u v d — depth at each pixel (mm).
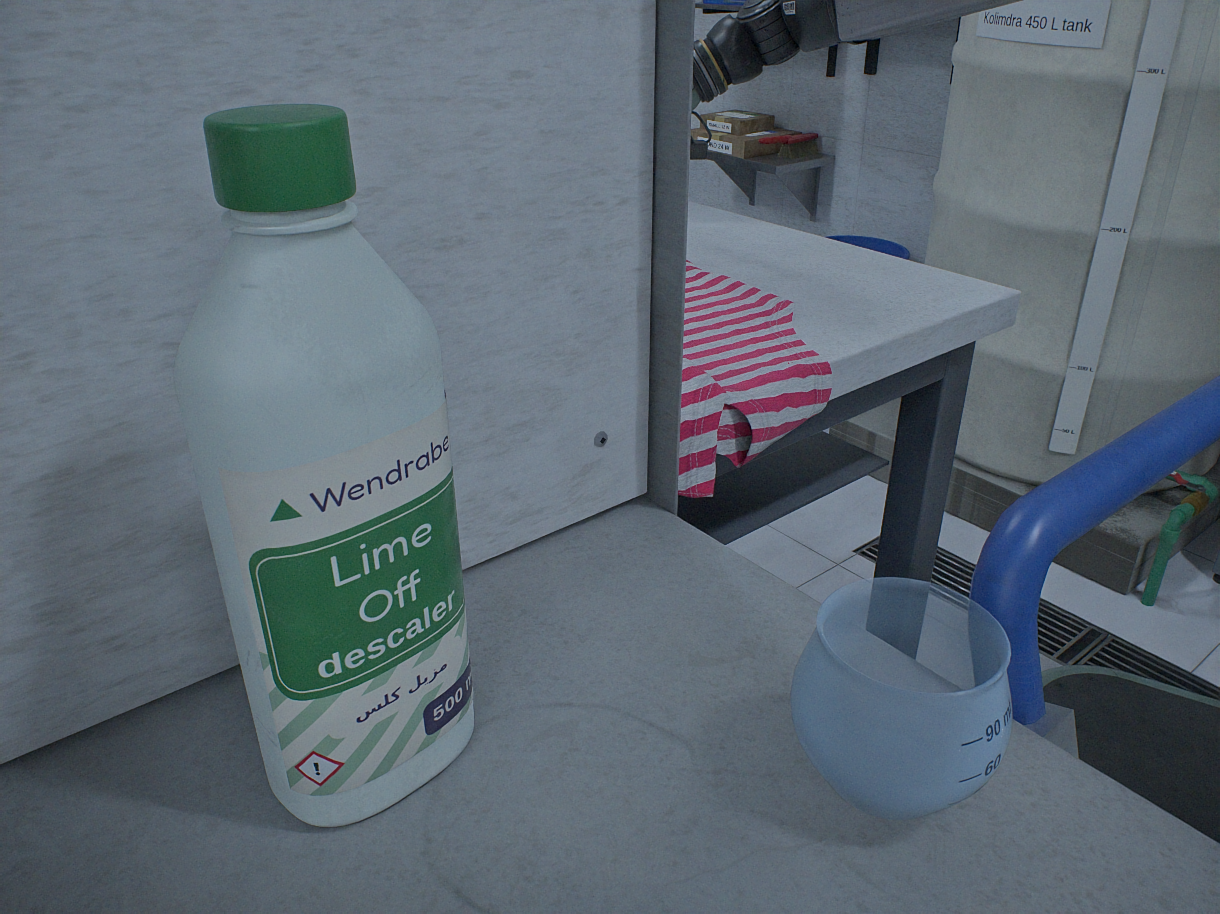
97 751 330
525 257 380
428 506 276
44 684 318
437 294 360
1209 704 1227
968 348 793
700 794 314
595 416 437
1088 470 380
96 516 309
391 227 338
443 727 311
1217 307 1781
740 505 789
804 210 3137
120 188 278
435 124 335
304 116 224
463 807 309
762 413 589
